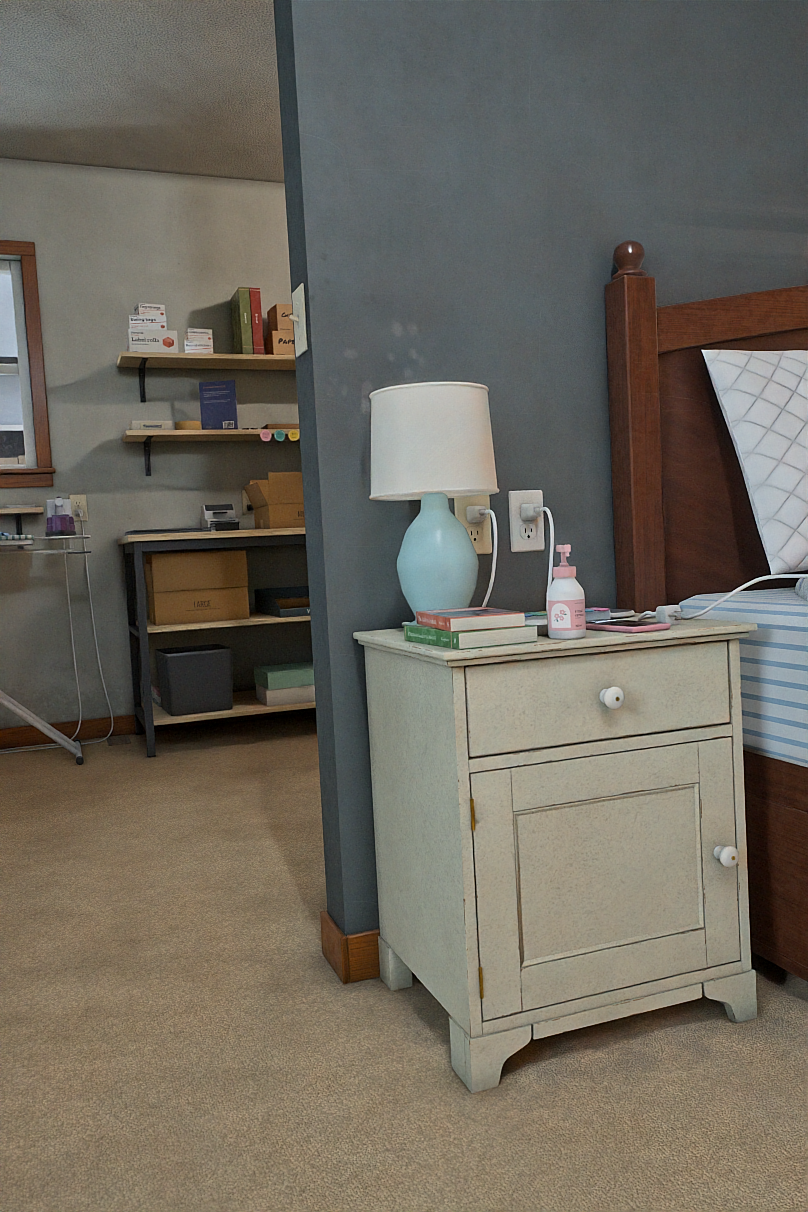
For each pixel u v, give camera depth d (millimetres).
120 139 3907
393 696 1573
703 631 1450
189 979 1772
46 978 1812
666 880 1472
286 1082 1413
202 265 4330
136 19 3056
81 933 2020
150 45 3211
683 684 1466
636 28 1864
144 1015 1644
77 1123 1343
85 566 4201
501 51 1768
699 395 1881
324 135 1659
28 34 3115
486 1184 1170
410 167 1715
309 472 1738
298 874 2310
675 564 1876
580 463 1855
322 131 1658
